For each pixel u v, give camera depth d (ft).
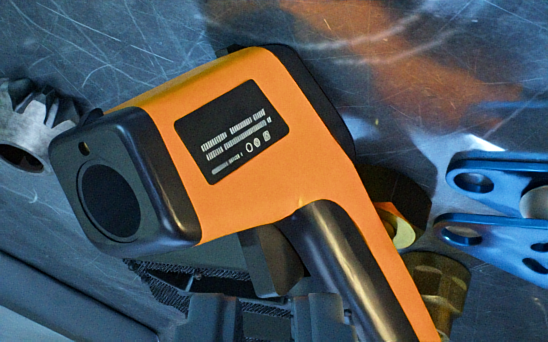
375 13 0.758
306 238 0.837
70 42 0.968
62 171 0.734
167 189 0.681
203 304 0.594
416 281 1.132
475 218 0.873
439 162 0.943
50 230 1.582
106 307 1.912
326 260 0.847
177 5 0.842
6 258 1.792
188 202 0.696
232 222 0.735
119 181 0.753
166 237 0.692
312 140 0.831
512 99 0.804
